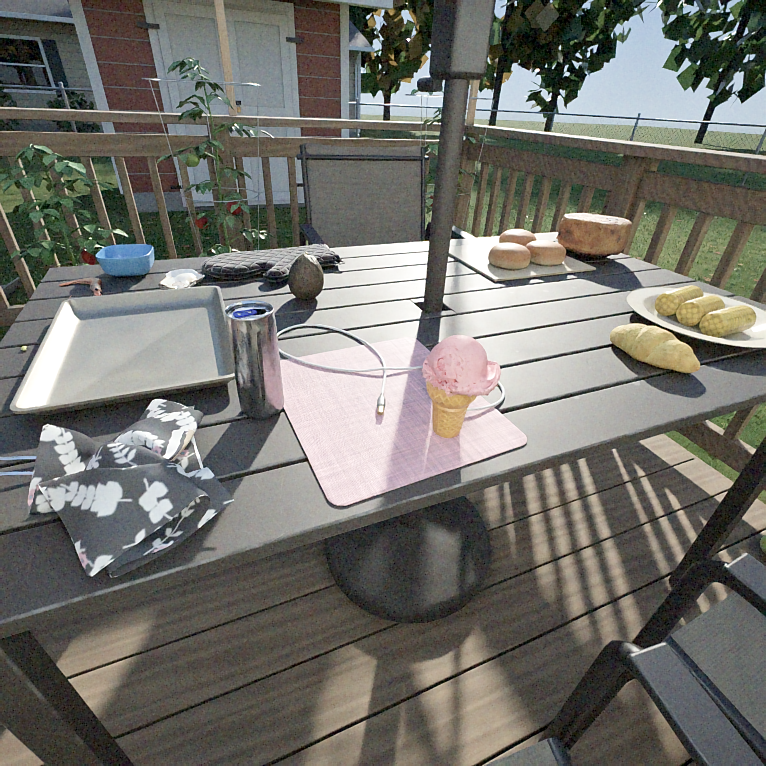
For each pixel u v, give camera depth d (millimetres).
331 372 614
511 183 2148
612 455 1582
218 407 537
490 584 1133
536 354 691
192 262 990
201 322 732
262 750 825
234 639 990
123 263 862
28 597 328
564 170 1827
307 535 393
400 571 1076
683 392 614
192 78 1434
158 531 374
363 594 1043
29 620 321
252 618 1032
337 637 1004
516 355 685
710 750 324
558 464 500
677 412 572
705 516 1359
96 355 627
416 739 850
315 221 1718
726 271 1332
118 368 600
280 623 1025
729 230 5573
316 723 864
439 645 999
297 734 848
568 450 498
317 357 648
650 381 636
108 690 896
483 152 2294
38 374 551
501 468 468
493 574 1157
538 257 1048
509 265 1007
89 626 1000
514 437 510
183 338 681
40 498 365
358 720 874
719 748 326
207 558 363
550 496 1401
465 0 565
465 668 961
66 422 501
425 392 582
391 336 721
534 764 483
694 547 1077
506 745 849
